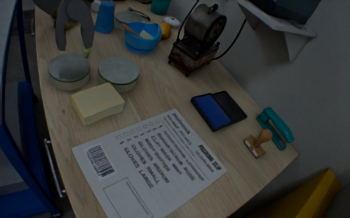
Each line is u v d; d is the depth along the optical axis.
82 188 0.325
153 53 0.666
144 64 0.612
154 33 0.686
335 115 0.479
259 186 0.451
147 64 0.617
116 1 0.864
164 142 0.451
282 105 0.617
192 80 0.636
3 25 0.485
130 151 0.409
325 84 0.489
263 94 0.668
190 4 0.847
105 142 0.402
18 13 0.814
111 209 0.318
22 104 1.036
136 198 0.348
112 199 0.331
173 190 0.382
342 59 0.434
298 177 0.604
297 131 0.588
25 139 0.915
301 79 0.547
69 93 0.450
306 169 0.577
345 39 0.413
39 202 0.750
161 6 0.855
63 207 0.956
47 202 0.689
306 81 0.535
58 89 0.445
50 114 0.396
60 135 0.375
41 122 1.239
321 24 0.457
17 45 1.608
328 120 0.499
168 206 0.357
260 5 0.346
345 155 0.464
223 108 0.571
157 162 0.413
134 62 0.603
